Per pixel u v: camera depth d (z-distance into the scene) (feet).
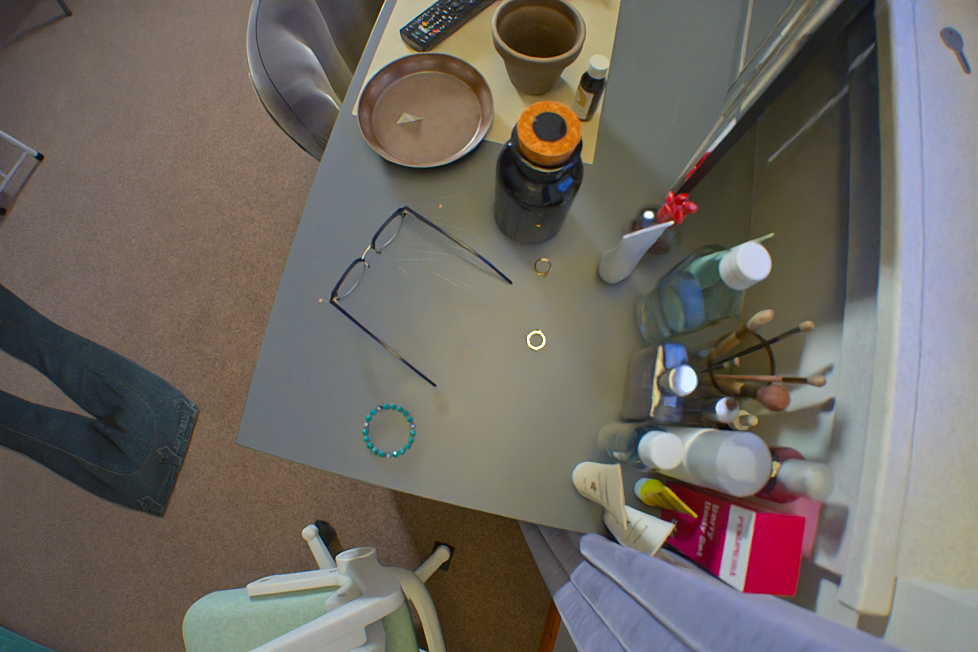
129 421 4.080
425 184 1.971
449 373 1.851
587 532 1.765
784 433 1.527
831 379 1.345
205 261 4.383
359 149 1.993
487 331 1.879
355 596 2.194
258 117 4.635
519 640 3.898
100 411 4.094
